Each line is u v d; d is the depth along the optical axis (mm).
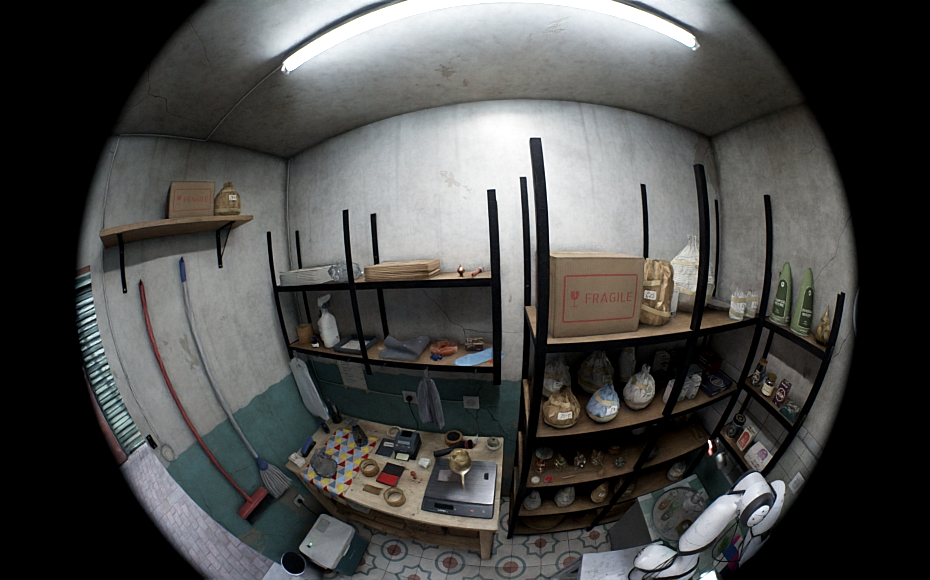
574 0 182
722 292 762
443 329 1077
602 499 774
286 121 644
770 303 392
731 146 465
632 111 703
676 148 696
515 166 875
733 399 469
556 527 900
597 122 760
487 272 931
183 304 454
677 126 657
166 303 360
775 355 320
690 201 745
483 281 777
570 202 872
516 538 932
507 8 280
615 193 826
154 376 234
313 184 1023
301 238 1103
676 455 638
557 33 355
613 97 640
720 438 465
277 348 1027
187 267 477
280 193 1022
